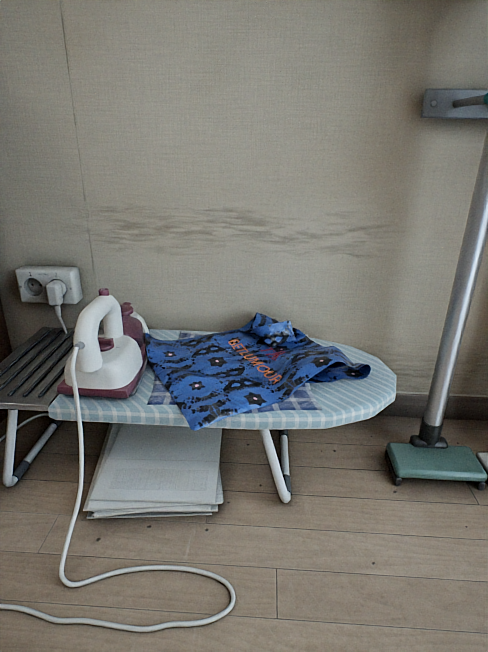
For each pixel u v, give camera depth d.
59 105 0.802
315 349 0.797
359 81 0.759
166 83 0.778
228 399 0.678
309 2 0.719
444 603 0.613
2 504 0.762
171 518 0.741
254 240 0.881
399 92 0.763
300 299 0.925
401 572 0.656
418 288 0.901
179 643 0.560
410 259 0.878
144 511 0.726
